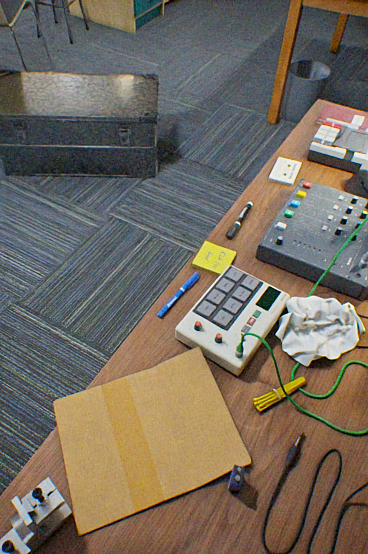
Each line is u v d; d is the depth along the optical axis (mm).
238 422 776
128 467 723
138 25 3543
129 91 2267
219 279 928
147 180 2377
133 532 669
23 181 2350
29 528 595
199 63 3218
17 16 2536
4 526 674
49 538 664
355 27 3596
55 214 2195
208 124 2727
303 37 3493
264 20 3686
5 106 2151
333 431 770
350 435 766
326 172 1229
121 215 2199
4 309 1827
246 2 3912
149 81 2334
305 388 819
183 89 2986
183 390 796
